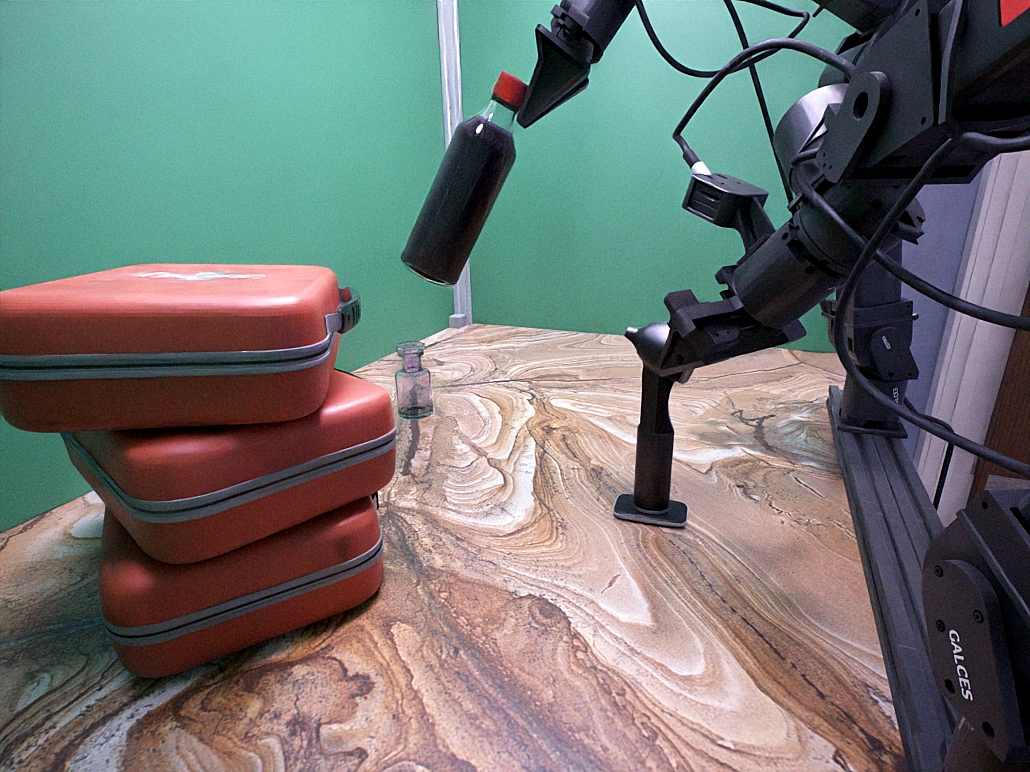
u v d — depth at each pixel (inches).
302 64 32.36
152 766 12.74
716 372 38.00
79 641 16.33
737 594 17.66
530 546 20.19
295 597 15.83
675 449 27.25
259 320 13.06
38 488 22.60
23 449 21.97
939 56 10.04
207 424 13.57
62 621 17.10
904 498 20.48
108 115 23.37
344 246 37.33
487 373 38.72
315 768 12.63
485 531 21.12
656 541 20.33
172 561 13.62
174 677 15.06
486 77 45.20
